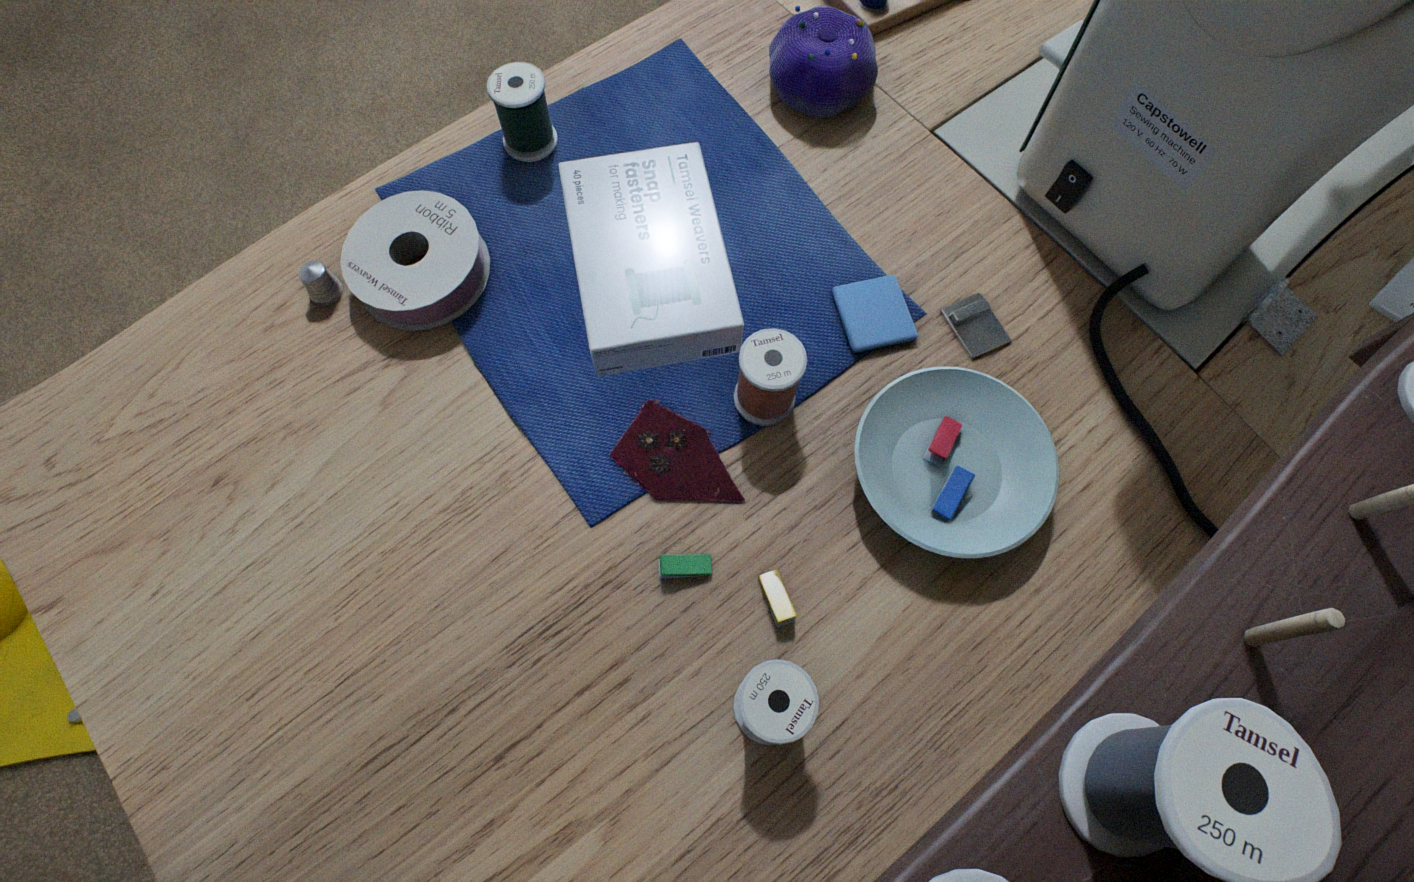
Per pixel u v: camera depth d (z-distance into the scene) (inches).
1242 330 17.08
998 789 6.89
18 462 15.51
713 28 20.14
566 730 13.85
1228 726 5.38
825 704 14.07
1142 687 7.21
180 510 15.20
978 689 14.20
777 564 15.00
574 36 59.89
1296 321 17.11
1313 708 7.05
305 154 55.48
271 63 58.96
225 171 54.96
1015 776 6.92
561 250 17.50
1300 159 12.21
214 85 58.16
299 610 14.54
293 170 54.94
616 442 15.84
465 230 16.53
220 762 13.47
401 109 57.05
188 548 14.92
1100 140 15.25
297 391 16.20
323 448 15.74
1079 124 15.43
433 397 16.19
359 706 13.93
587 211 16.45
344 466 15.61
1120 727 6.95
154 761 13.43
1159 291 16.34
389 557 14.94
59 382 16.21
